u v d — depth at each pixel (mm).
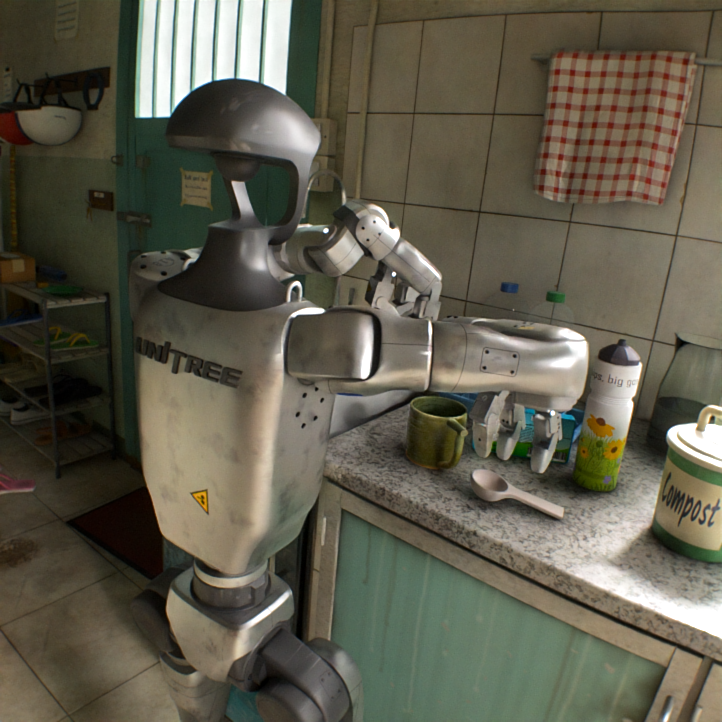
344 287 1532
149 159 1879
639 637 621
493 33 1166
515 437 775
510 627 730
